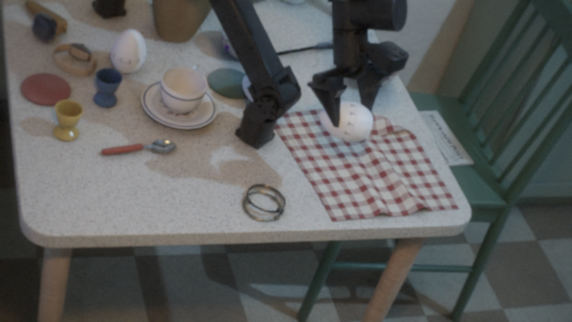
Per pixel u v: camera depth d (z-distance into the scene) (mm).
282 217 1587
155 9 1833
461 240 2804
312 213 1613
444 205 1713
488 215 2274
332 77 1474
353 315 2479
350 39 1485
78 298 2296
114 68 1774
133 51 1727
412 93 2490
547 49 2521
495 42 2398
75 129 1606
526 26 2310
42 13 1764
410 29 2888
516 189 2219
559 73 2160
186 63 1840
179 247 2507
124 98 1715
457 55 2957
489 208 2246
